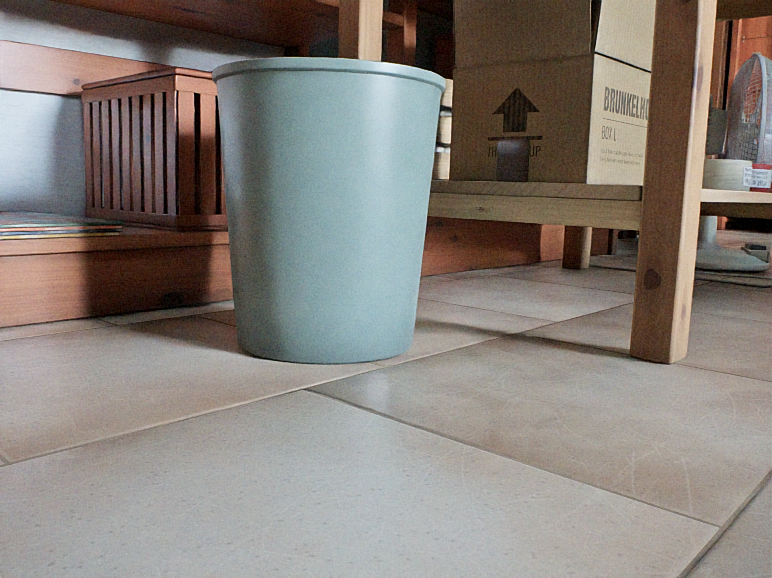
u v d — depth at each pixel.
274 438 0.450
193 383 0.566
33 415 0.477
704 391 0.584
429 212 0.869
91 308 0.807
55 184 1.067
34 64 1.010
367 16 0.916
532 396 0.558
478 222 1.375
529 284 1.222
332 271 0.614
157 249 0.862
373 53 0.933
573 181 0.817
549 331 0.819
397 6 1.138
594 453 0.439
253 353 0.658
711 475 0.408
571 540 0.328
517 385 0.588
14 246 0.725
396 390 0.564
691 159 0.642
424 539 0.326
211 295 0.929
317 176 0.595
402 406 0.523
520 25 0.842
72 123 1.075
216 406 0.510
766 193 1.050
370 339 0.642
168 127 0.879
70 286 0.785
